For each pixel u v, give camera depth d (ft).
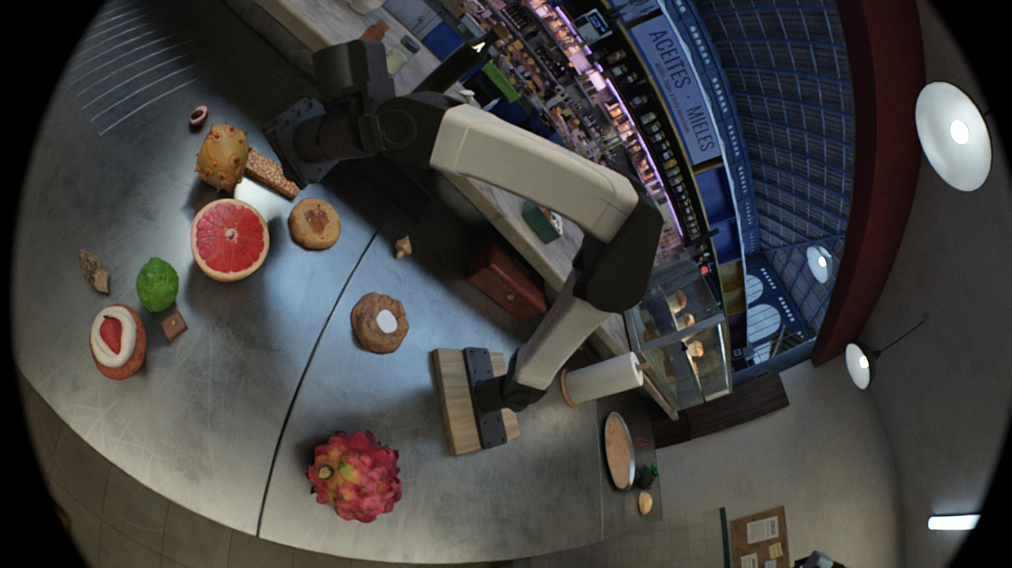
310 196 1.327
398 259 1.740
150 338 0.487
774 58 17.488
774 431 5.499
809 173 24.777
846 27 0.790
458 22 9.075
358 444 0.861
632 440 4.049
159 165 0.562
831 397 4.708
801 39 12.492
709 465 6.240
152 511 0.806
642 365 2.579
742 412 6.281
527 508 1.749
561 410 2.666
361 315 1.332
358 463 0.782
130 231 0.445
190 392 0.580
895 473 2.157
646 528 6.195
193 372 0.616
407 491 1.172
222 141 0.704
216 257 0.710
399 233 1.841
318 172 0.966
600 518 2.436
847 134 15.256
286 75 1.292
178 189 0.663
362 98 0.656
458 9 8.410
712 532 5.018
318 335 1.151
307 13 0.858
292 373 0.980
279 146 0.761
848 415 4.086
